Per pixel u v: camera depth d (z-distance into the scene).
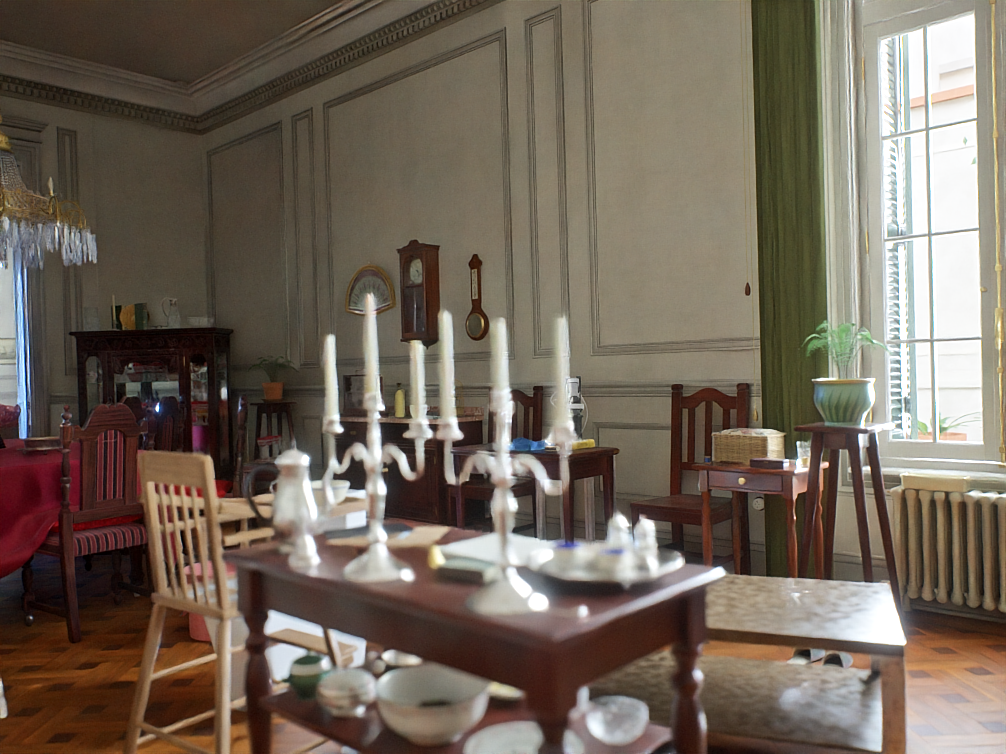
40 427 7.216
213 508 2.115
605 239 5.016
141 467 2.286
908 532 3.717
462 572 1.583
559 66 5.208
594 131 5.049
